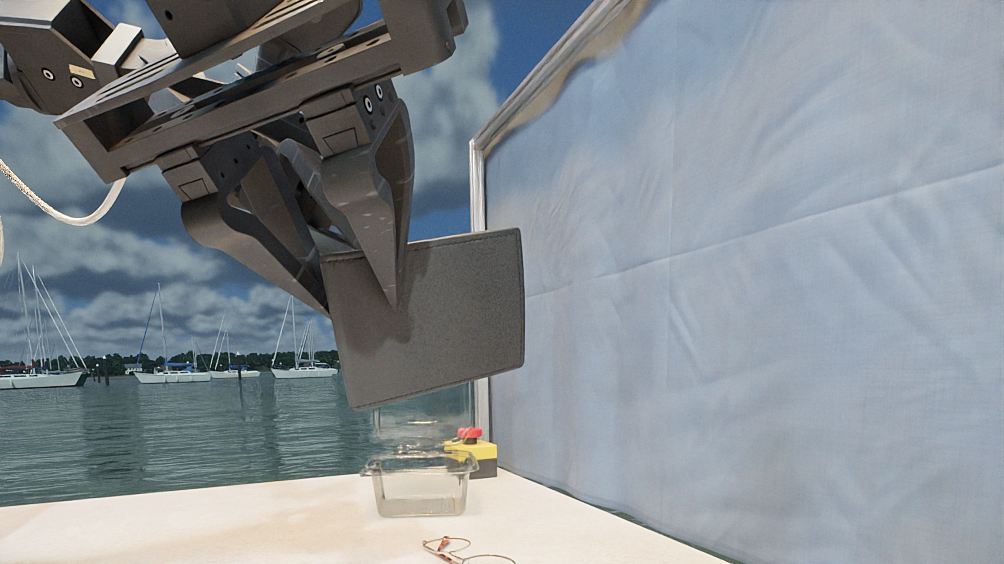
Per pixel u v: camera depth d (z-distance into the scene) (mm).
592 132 624
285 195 232
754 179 427
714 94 461
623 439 623
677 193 507
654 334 549
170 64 176
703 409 497
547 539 546
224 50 150
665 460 546
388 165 210
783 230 404
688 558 482
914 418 335
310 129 174
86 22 337
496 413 944
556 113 697
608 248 618
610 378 634
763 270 425
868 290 354
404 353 260
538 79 681
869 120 346
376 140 177
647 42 529
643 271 560
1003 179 290
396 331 254
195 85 263
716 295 474
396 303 237
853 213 358
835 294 372
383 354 255
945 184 312
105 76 331
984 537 309
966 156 303
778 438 421
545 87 718
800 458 404
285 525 627
